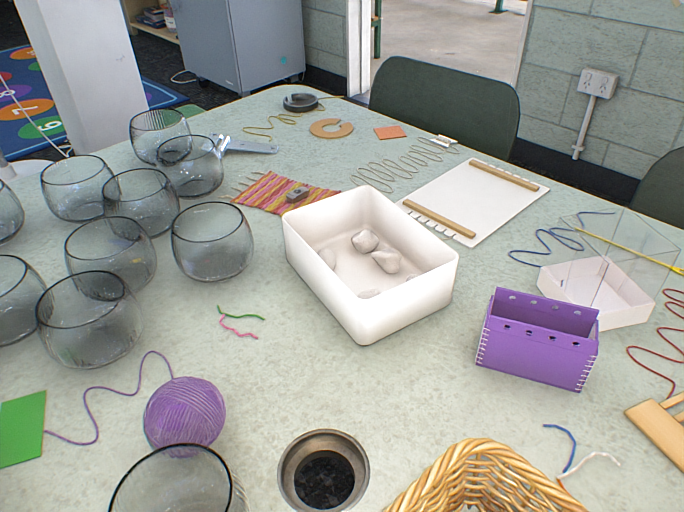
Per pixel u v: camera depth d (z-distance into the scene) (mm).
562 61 1871
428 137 904
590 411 474
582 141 1943
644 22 1630
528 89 2015
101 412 484
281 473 433
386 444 452
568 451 444
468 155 851
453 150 865
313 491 1109
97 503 418
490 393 491
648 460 436
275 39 2566
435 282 538
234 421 473
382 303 507
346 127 935
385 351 533
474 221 702
